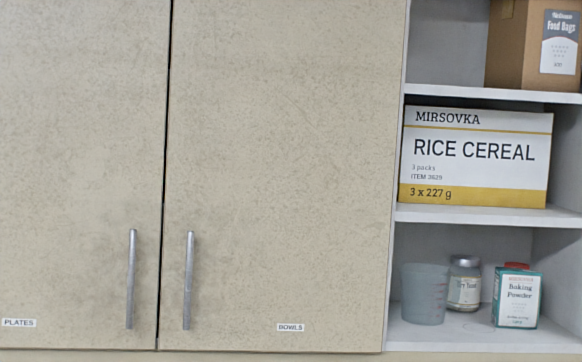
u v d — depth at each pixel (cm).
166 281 146.3
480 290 188.6
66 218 142.7
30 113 140.0
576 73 162.8
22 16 138.1
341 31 145.7
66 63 139.9
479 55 182.6
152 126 143.0
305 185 147.8
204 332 148.2
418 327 165.6
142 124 142.7
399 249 184.9
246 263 147.9
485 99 183.9
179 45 142.1
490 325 170.1
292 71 145.3
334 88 146.6
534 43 160.4
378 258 151.1
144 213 144.4
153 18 141.1
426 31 180.4
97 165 142.5
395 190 152.2
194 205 145.5
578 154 169.3
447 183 166.9
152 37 141.4
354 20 145.8
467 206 166.6
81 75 140.5
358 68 146.8
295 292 149.7
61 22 139.1
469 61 182.4
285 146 146.5
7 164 140.4
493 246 187.9
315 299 150.3
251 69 144.2
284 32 144.3
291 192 147.6
